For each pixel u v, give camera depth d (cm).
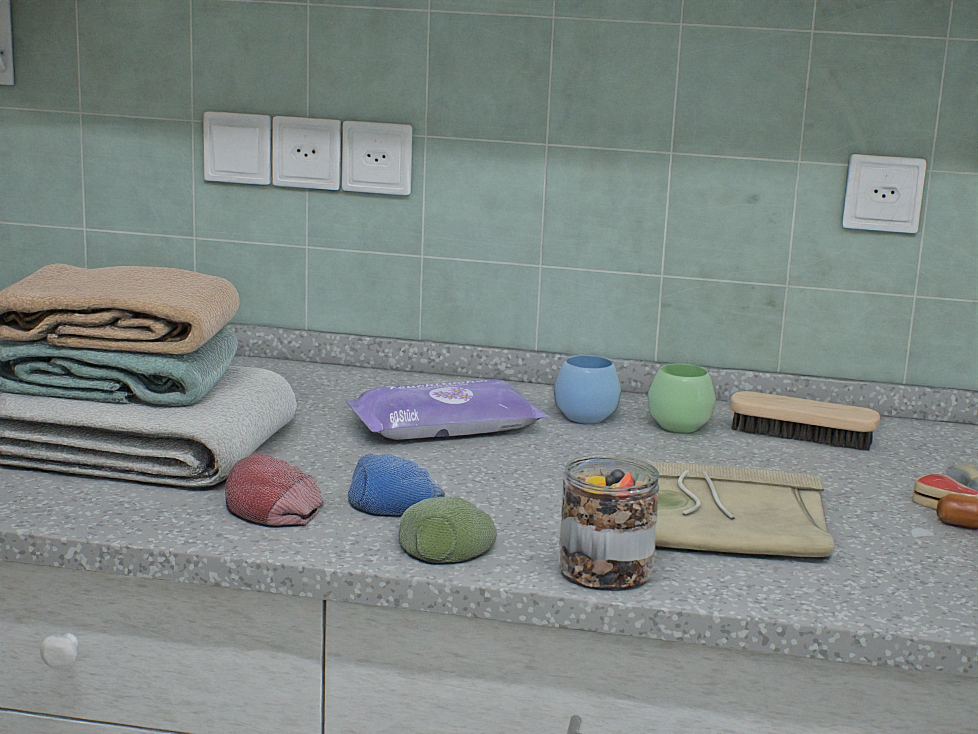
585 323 183.9
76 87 187.4
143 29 183.8
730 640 125.7
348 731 137.7
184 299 150.0
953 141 170.1
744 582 131.8
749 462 161.9
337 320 189.7
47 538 135.0
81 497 144.3
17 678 142.7
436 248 184.7
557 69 176.0
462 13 176.2
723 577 132.7
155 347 148.1
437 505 133.2
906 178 171.3
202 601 136.7
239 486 140.3
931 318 176.1
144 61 184.9
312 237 187.2
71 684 141.8
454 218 183.2
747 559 136.7
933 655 122.8
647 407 179.0
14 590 140.0
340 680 136.3
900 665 123.6
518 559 134.5
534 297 184.2
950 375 177.5
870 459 164.5
